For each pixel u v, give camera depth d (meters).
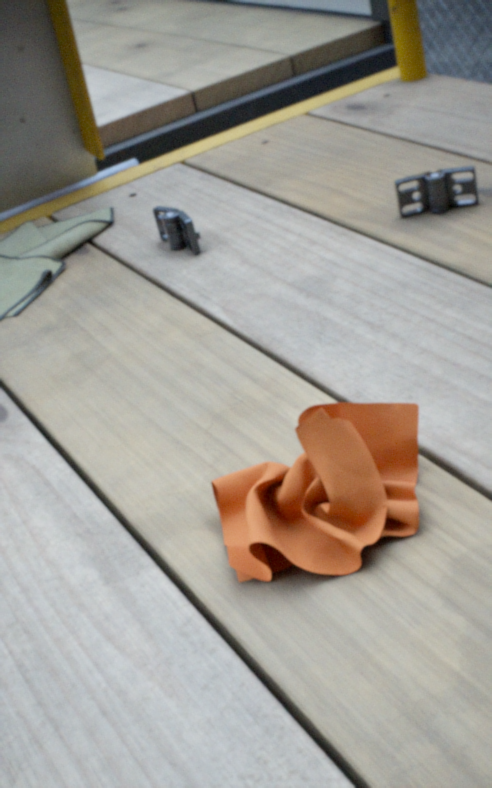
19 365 1.042
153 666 0.651
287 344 0.949
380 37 1.878
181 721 0.609
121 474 0.837
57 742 0.617
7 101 1.352
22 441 0.916
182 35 2.160
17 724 0.637
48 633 0.700
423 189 1.102
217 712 0.608
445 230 1.069
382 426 0.738
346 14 1.978
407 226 1.098
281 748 0.576
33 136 1.395
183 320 1.038
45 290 1.185
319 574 0.686
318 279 1.044
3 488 0.860
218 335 0.994
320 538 0.712
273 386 0.894
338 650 0.627
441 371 0.852
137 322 1.058
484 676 0.584
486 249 1.012
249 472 0.752
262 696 0.610
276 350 0.944
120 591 0.718
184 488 0.801
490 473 0.730
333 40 1.840
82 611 0.710
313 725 0.590
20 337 1.096
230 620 0.670
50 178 1.439
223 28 2.124
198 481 0.804
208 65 1.885
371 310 0.965
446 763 0.543
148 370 0.969
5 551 0.787
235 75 1.787
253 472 0.752
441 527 0.696
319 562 0.690
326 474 0.680
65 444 0.896
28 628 0.708
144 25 2.349
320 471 0.681
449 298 0.950
